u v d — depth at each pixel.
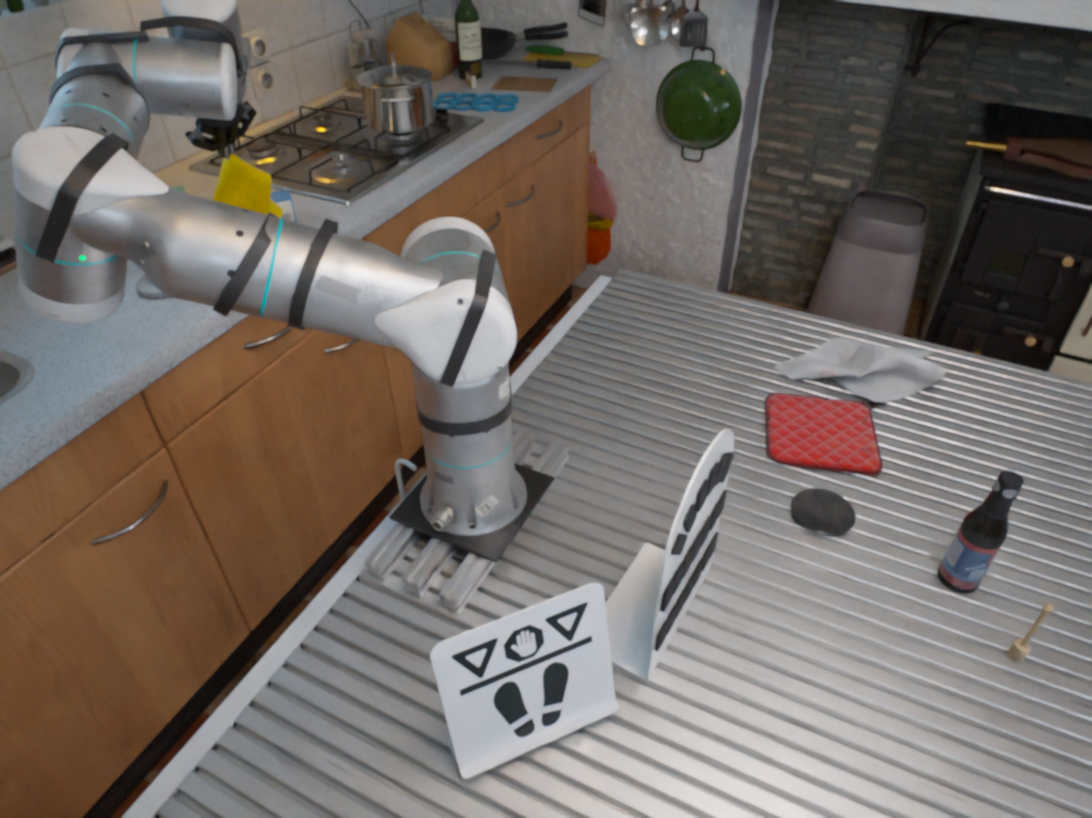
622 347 1.496
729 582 1.057
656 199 2.700
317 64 2.133
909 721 0.903
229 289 0.724
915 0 1.811
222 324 1.297
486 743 0.843
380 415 1.899
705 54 2.337
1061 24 1.703
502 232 2.207
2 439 1.040
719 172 2.540
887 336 1.521
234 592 1.582
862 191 2.447
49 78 1.485
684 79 2.336
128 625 1.338
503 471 1.054
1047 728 0.890
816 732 0.899
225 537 1.508
